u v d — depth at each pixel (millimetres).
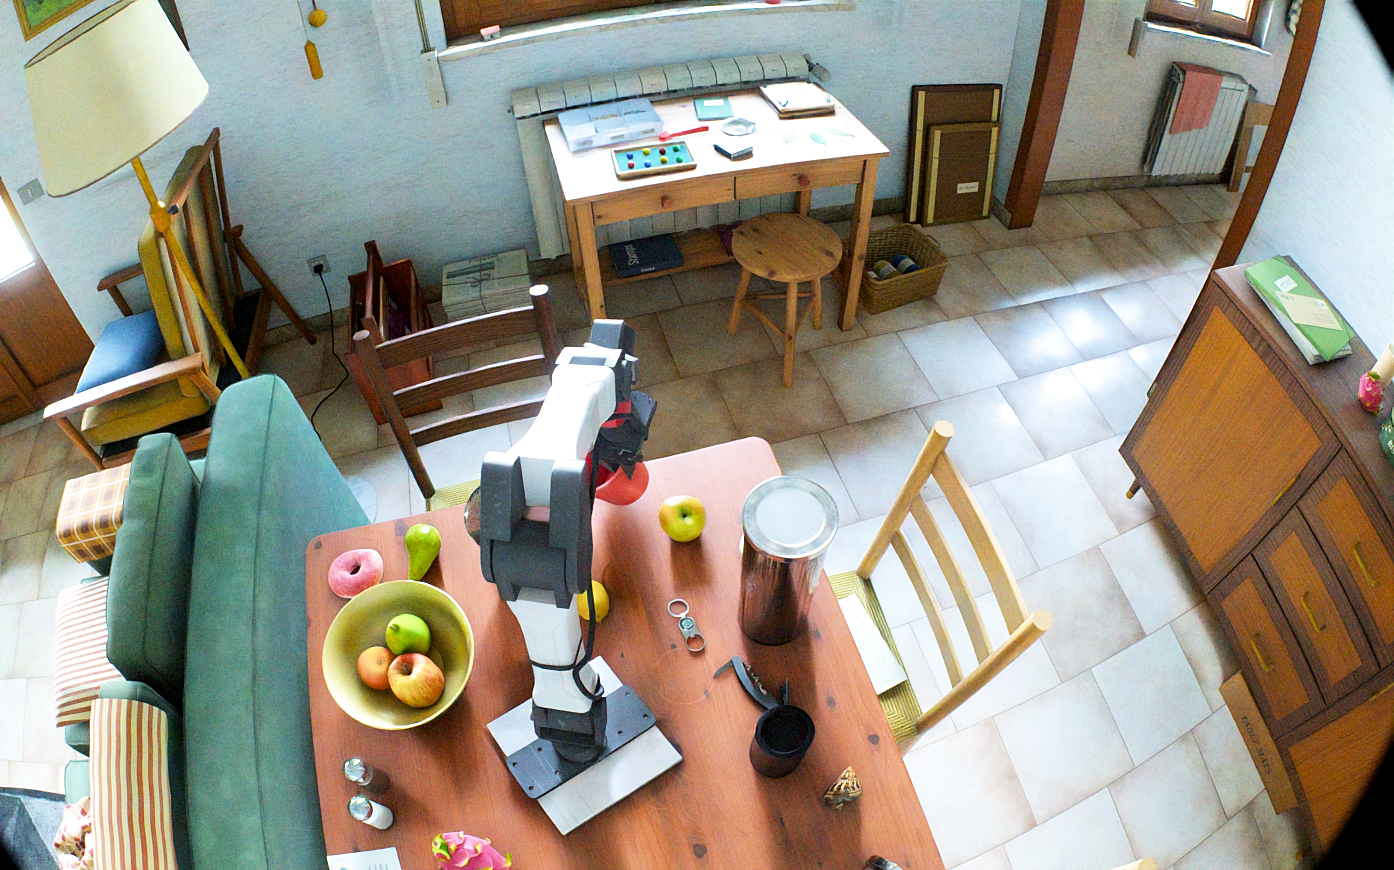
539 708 760
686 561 1068
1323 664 1048
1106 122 2742
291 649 1049
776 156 1863
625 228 2498
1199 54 2488
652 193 1848
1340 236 1181
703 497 1141
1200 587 1689
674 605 1022
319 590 1046
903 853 758
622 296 2599
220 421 1240
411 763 865
